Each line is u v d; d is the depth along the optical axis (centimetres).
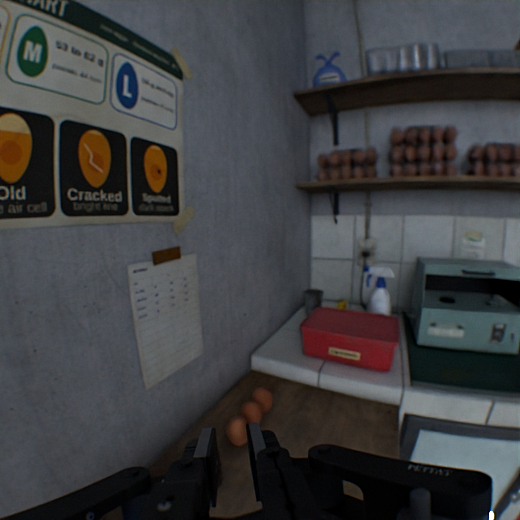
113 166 29.9
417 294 72.8
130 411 33.8
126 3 26.2
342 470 6.3
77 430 26.1
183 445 40.2
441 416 44.4
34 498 19.3
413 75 64.7
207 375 50.9
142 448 35.4
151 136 34.7
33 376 22.0
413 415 47.8
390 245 96.3
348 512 6.2
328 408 49.7
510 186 63.2
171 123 37.8
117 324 32.2
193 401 47.0
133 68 29.9
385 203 95.3
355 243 103.1
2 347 19.4
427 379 49.7
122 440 32.2
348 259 105.7
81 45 22.7
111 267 31.1
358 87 76.5
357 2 82.1
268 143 69.9
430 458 46.3
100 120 27.3
